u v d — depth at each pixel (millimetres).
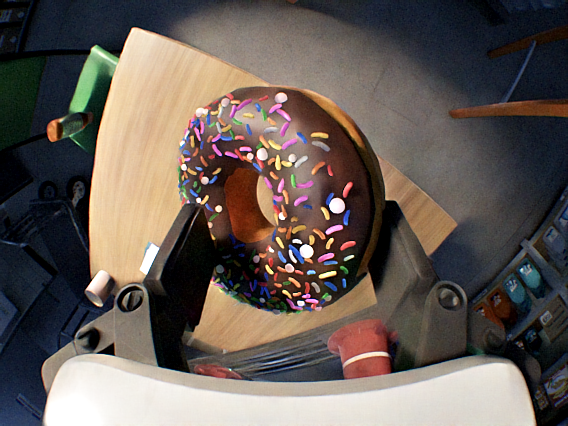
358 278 85
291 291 80
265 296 91
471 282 1569
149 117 382
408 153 1106
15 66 239
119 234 531
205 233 94
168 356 64
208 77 346
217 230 108
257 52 908
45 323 1386
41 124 1035
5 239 727
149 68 332
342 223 65
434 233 479
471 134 1003
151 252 545
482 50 743
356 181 65
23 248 1663
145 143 408
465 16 663
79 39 771
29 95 365
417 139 1063
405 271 63
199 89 357
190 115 381
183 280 71
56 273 1857
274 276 82
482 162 1073
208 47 892
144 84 348
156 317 58
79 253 1236
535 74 698
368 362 495
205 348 2215
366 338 552
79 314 1749
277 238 78
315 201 65
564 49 471
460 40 749
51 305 1562
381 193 75
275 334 696
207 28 840
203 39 870
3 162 1041
